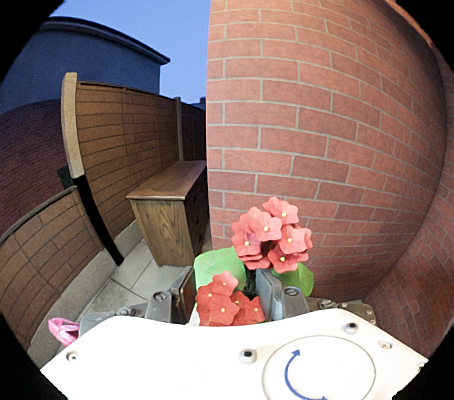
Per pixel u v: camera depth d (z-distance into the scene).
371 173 0.336
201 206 1.437
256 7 0.163
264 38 0.230
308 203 0.444
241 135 0.391
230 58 0.283
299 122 0.338
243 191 0.473
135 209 0.872
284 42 0.225
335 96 0.270
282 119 0.346
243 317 0.087
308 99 0.299
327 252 0.526
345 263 0.540
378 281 0.579
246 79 0.309
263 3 0.147
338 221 0.448
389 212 0.368
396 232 0.392
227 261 0.142
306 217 0.469
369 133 0.283
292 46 0.227
